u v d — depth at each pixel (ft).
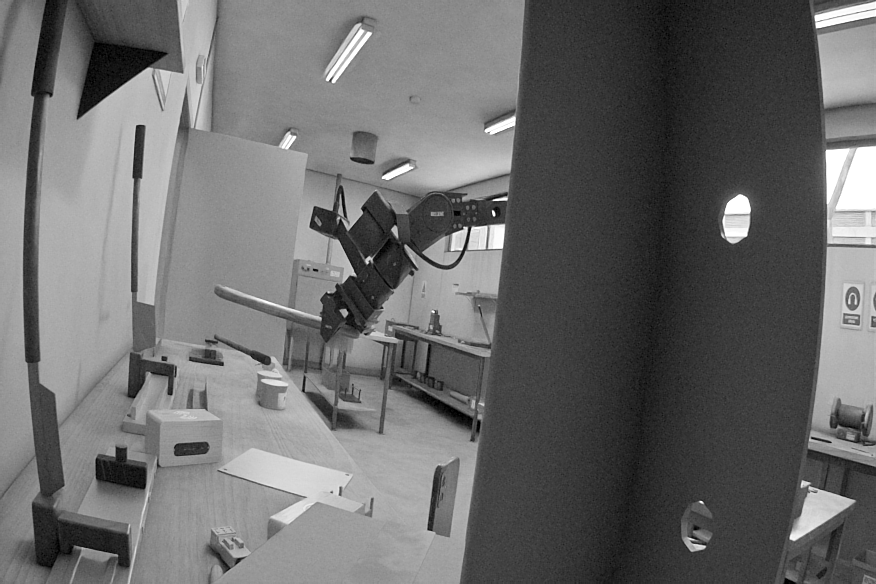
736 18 0.224
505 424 0.235
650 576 0.250
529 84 0.232
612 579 0.276
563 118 0.242
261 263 12.506
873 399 7.916
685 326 0.254
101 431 2.960
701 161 0.250
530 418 0.241
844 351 8.841
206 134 11.646
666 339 0.266
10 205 1.688
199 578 1.796
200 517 2.314
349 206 31.006
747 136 0.221
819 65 0.179
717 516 0.217
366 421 20.148
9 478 1.807
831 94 8.749
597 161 0.252
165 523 2.131
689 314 0.252
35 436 1.466
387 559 1.309
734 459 0.213
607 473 0.266
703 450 0.232
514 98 15.226
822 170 0.178
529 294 0.237
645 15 0.267
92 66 2.514
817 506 4.276
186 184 11.506
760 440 0.201
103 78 2.556
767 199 0.209
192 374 5.490
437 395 24.108
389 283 2.715
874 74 7.102
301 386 24.417
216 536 2.031
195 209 11.655
